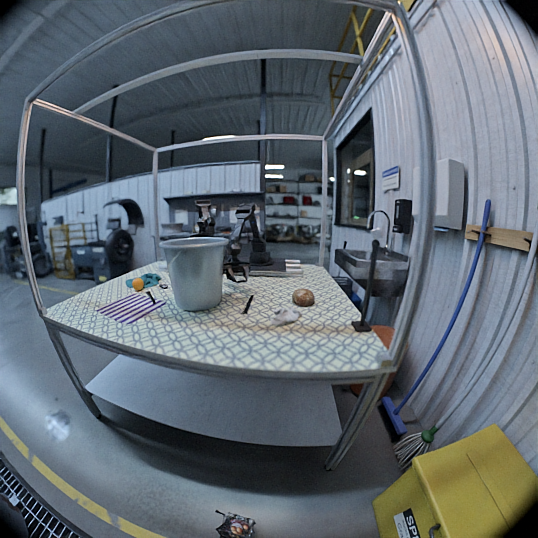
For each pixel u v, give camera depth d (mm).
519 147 262
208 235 969
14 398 578
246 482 580
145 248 3525
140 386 862
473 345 544
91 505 294
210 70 2822
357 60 431
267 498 504
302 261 5119
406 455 527
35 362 970
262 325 645
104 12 842
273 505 471
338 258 1531
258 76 3126
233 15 1481
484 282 528
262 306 790
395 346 398
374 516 347
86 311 643
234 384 964
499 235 426
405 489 294
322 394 879
